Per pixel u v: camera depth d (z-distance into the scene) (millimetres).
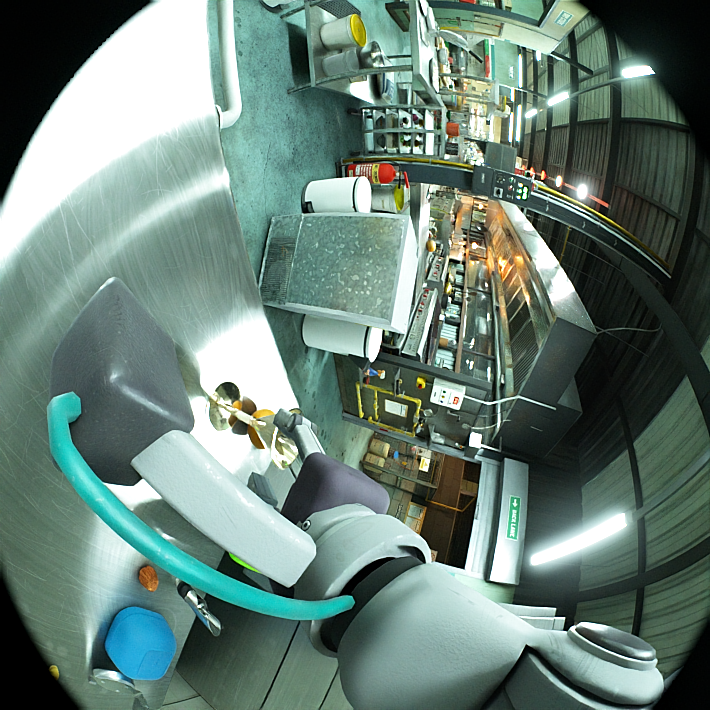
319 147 1340
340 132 1480
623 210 1420
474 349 7304
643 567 725
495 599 1692
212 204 176
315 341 1845
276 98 810
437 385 2100
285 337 1676
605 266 2113
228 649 287
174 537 204
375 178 1481
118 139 55
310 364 2113
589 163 1954
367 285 1062
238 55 438
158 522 182
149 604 150
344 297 1104
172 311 174
